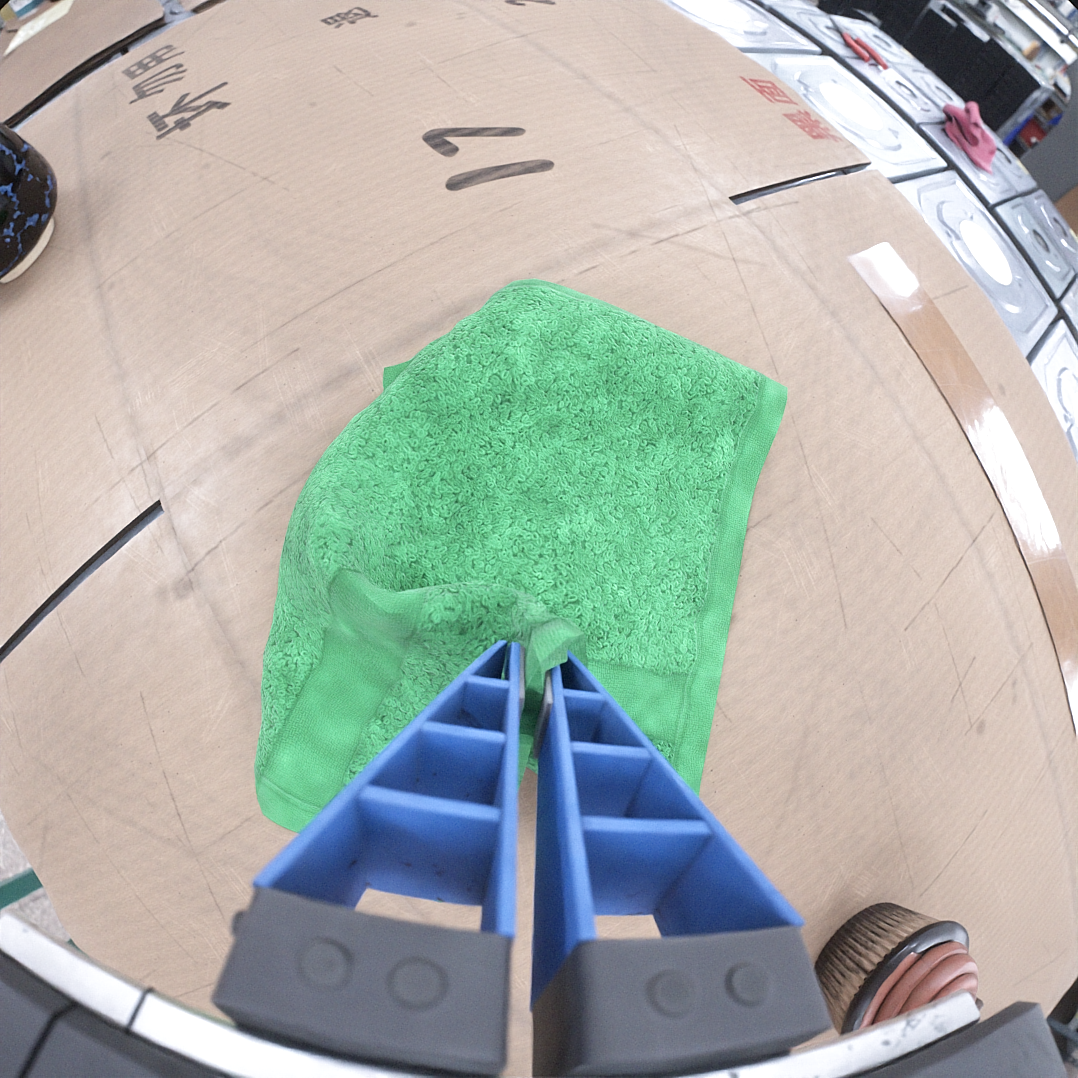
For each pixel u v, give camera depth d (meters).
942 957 0.096
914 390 0.175
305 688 0.121
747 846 0.139
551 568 0.135
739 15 0.239
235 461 0.142
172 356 0.144
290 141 0.165
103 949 0.104
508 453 0.136
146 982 0.105
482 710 0.082
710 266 0.172
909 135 0.237
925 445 0.172
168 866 0.117
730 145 0.189
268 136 0.165
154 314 0.146
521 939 0.127
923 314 0.184
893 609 0.156
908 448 0.170
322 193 0.160
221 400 0.144
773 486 0.158
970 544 0.167
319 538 0.105
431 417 0.129
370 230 0.159
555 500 0.138
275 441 0.144
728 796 0.141
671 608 0.142
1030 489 0.177
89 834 0.114
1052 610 0.168
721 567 0.146
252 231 0.155
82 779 0.117
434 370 0.128
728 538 0.147
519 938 0.127
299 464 0.144
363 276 0.156
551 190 0.170
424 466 0.131
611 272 0.166
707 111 0.193
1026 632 0.165
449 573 0.130
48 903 0.805
